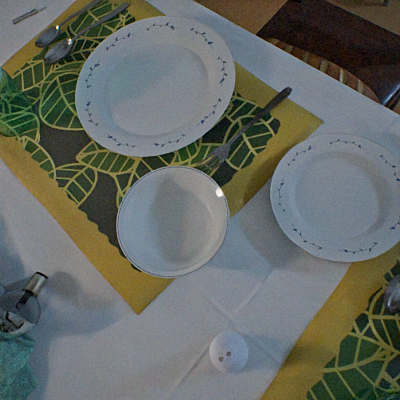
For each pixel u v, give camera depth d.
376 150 0.471
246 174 0.504
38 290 0.480
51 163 0.563
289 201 0.471
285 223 0.458
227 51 0.555
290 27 0.950
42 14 0.680
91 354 0.460
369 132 0.498
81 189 0.539
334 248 0.440
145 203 0.498
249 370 0.425
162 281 0.474
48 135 0.582
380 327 0.415
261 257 0.466
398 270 0.432
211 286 0.464
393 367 0.400
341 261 0.431
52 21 0.670
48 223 0.532
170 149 0.514
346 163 0.483
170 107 0.556
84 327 0.473
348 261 0.430
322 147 0.487
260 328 0.438
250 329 0.439
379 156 0.469
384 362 0.403
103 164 0.547
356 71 0.872
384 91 0.850
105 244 0.504
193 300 0.462
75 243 0.512
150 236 0.492
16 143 0.587
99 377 0.449
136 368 0.445
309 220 0.466
